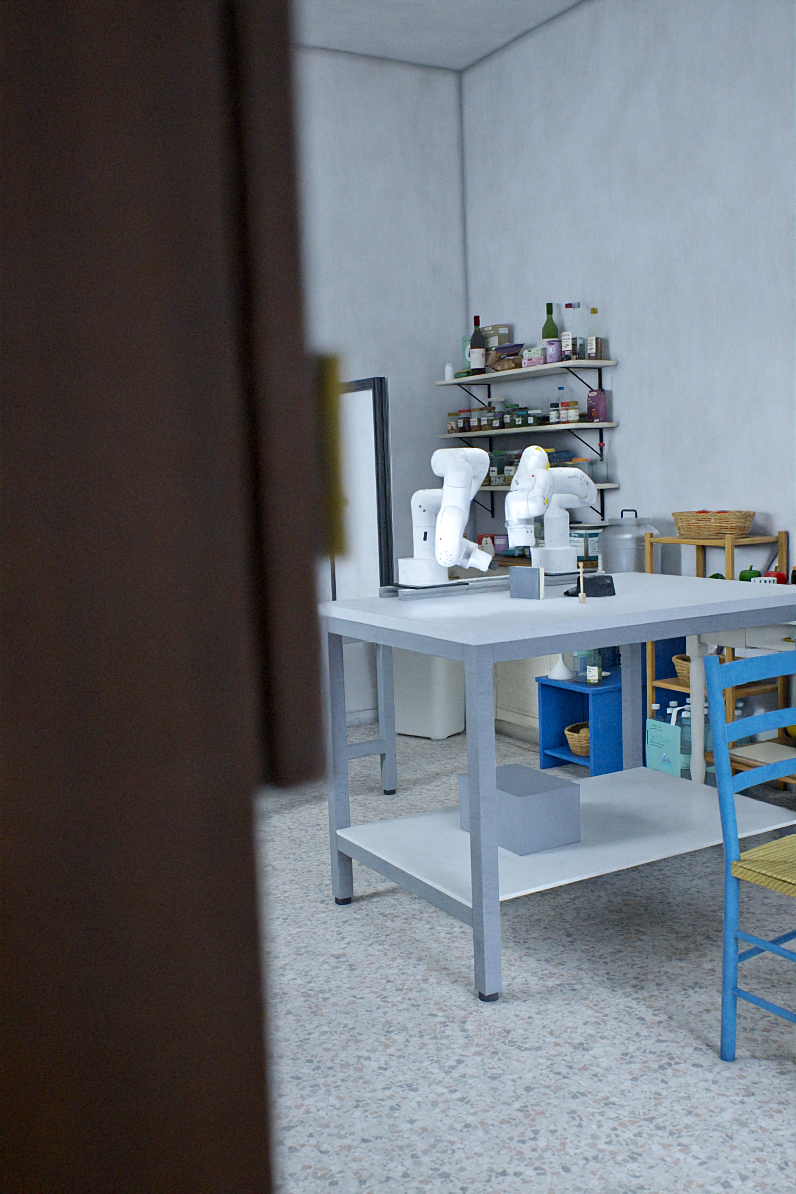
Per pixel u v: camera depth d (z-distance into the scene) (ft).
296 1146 7.395
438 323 19.828
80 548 0.796
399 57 18.859
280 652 0.882
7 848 0.787
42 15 0.755
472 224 19.744
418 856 10.502
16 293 0.761
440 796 15.176
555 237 17.882
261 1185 0.907
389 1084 8.100
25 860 0.794
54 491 0.784
